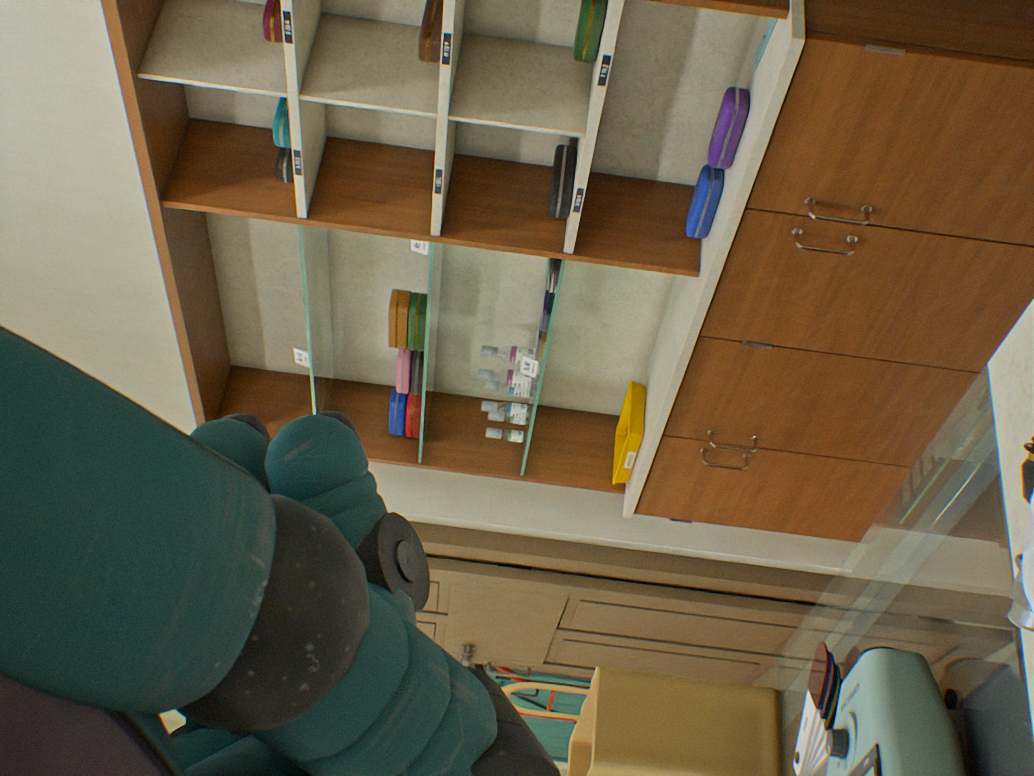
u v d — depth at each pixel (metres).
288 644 0.116
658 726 1.318
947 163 2.170
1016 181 2.190
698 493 3.186
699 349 2.680
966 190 2.219
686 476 3.122
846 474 3.044
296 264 3.031
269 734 0.124
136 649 0.104
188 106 2.627
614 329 3.128
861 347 2.622
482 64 2.354
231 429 0.183
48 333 3.391
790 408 2.832
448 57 2.155
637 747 1.304
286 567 0.117
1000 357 0.887
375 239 2.927
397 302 2.855
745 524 3.297
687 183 2.678
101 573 0.101
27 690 0.101
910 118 2.093
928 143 2.136
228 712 0.117
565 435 3.398
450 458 3.328
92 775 0.105
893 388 2.732
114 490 0.103
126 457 0.105
